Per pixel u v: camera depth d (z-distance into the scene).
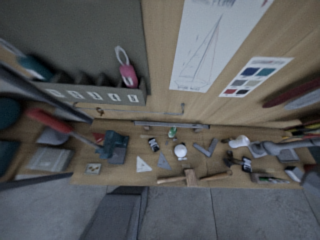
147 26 0.236
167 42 0.267
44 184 1.280
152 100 0.535
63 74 0.356
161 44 0.272
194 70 0.347
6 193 1.216
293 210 1.350
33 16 0.221
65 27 0.238
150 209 1.247
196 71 0.350
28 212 1.157
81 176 0.631
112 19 0.221
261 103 0.527
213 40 0.258
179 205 1.286
